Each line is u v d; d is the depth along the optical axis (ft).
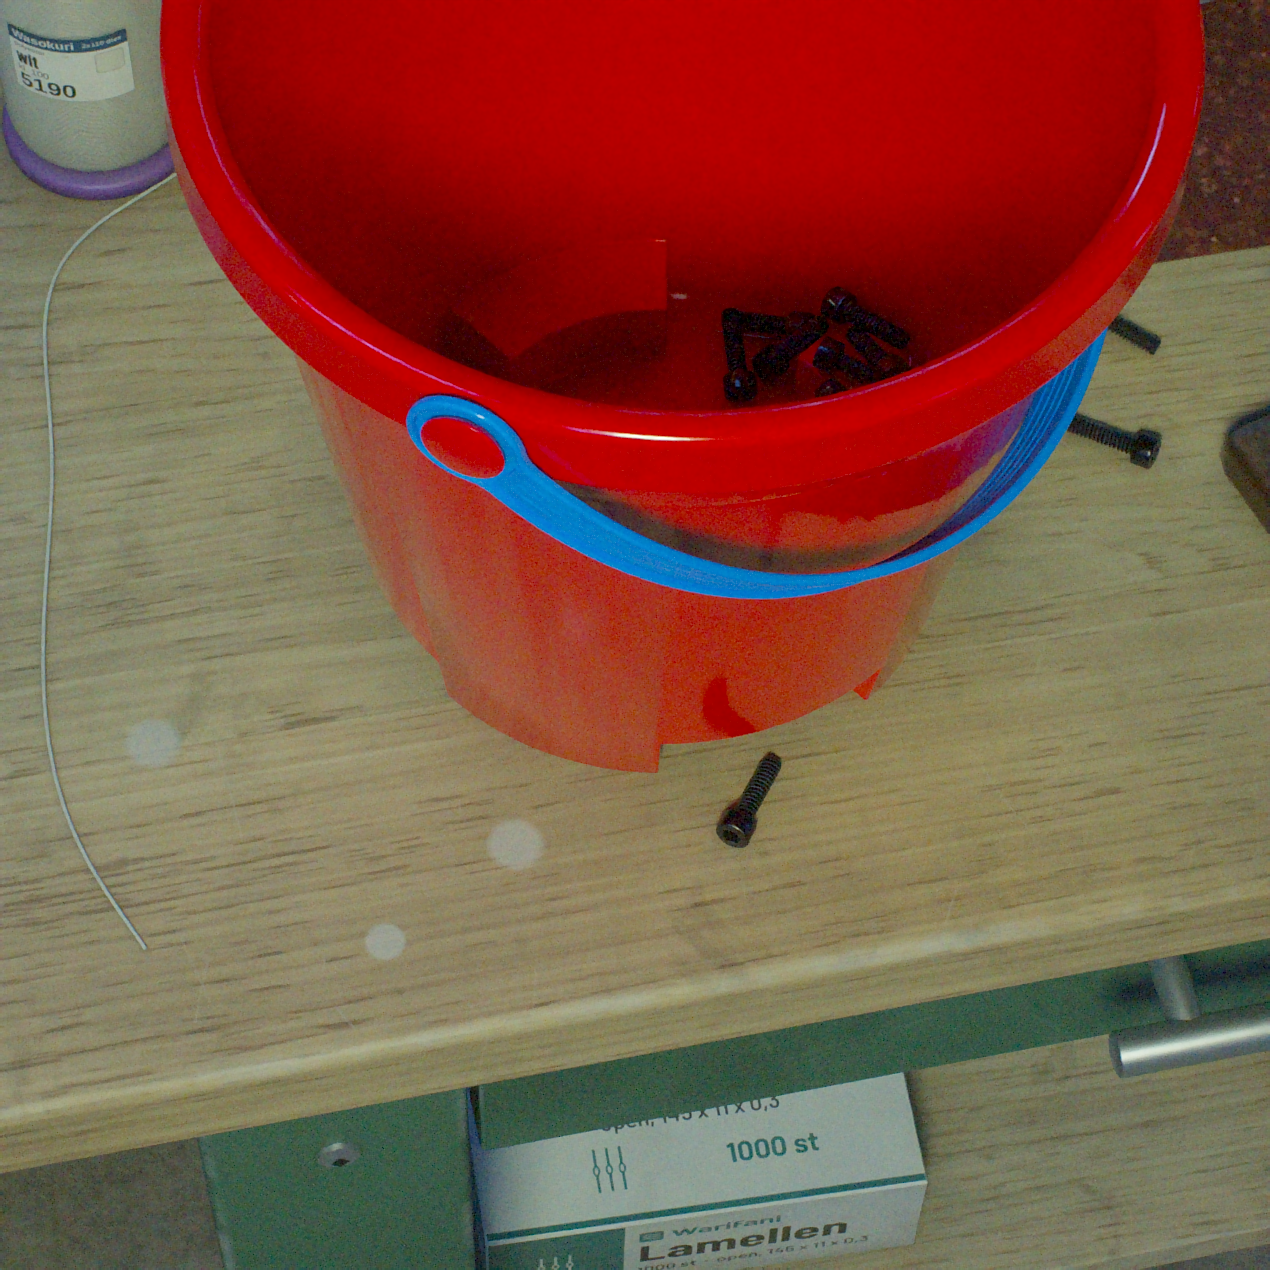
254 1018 2.559
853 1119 4.306
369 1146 3.092
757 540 2.294
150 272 2.902
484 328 2.795
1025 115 2.523
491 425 2.103
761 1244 4.350
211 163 2.199
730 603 2.383
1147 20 2.305
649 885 2.622
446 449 2.131
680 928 2.604
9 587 2.743
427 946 2.592
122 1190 5.287
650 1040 2.629
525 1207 4.238
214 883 2.615
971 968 2.641
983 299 2.650
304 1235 3.228
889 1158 4.281
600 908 2.611
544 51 2.667
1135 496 2.810
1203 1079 4.558
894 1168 4.274
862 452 2.141
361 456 2.385
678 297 2.887
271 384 2.847
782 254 2.826
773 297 2.865
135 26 2.791
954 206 2.653
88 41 2.777
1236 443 2.779
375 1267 3.327
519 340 2.790
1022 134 2.534
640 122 2.744
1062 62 2.455
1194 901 2.631
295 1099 2.586
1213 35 3.054
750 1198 4.250
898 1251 4.428
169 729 2.681
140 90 2.853
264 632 2.727
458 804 2.654
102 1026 2.554
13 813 2.641
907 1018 3.119
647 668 2.481
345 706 2.695
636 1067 3.086
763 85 2.702
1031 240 2.547
